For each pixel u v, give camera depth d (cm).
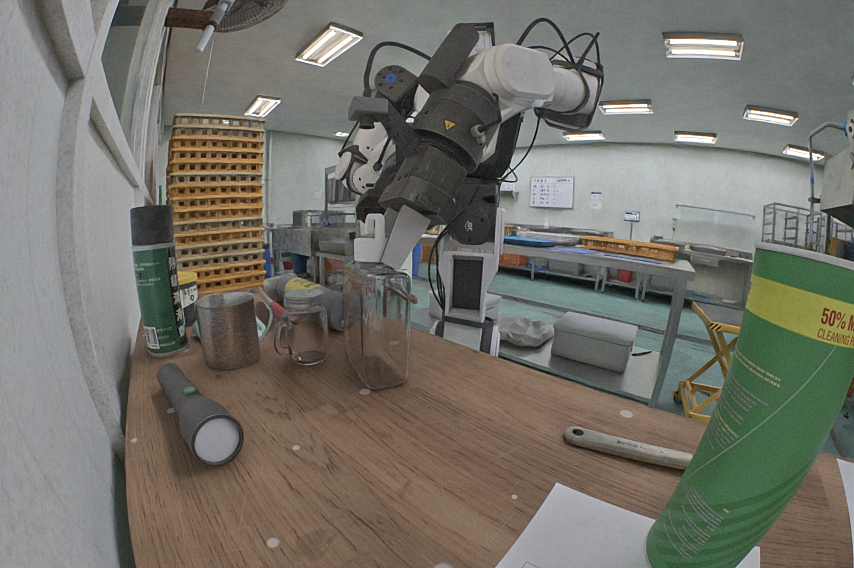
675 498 10.8
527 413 27.4
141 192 95.8
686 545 8.4
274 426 24.1
